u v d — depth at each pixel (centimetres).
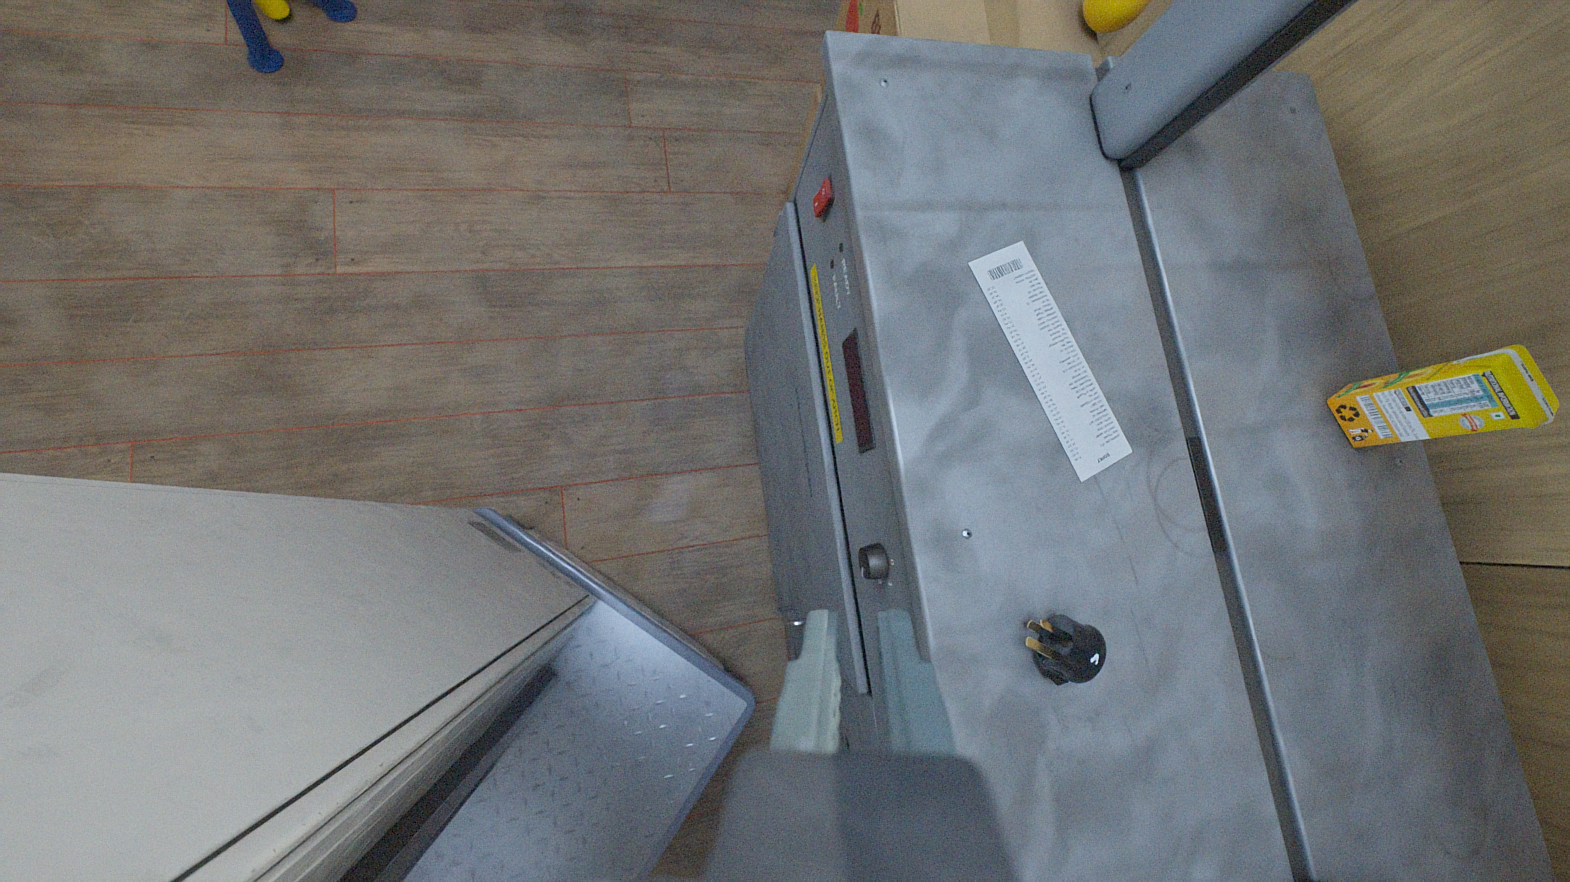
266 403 91.2
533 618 53.4
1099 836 35.1
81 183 90.4
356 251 98.4
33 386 84.4
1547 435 43.2
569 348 104.2
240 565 30.0
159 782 17.1
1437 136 47.4
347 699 26.0
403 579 42.0
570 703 79.9
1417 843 40.8
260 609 27.7
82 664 18.9
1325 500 44.5
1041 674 36.0
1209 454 42.6
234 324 92.1
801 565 71.5
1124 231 44.4
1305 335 47.2
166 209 92.6
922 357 38.0
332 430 92.8
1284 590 41.9
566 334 104.6
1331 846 39.0
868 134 40.1
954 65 43.2
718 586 103.2
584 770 78.9
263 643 25.7
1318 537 43.6
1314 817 39.1
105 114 92.9
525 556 73.6
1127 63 41.4
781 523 83.2
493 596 51.6
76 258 88.5
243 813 17.9
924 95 42.0
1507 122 43.5
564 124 111.7
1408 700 42.9
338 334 95.5
